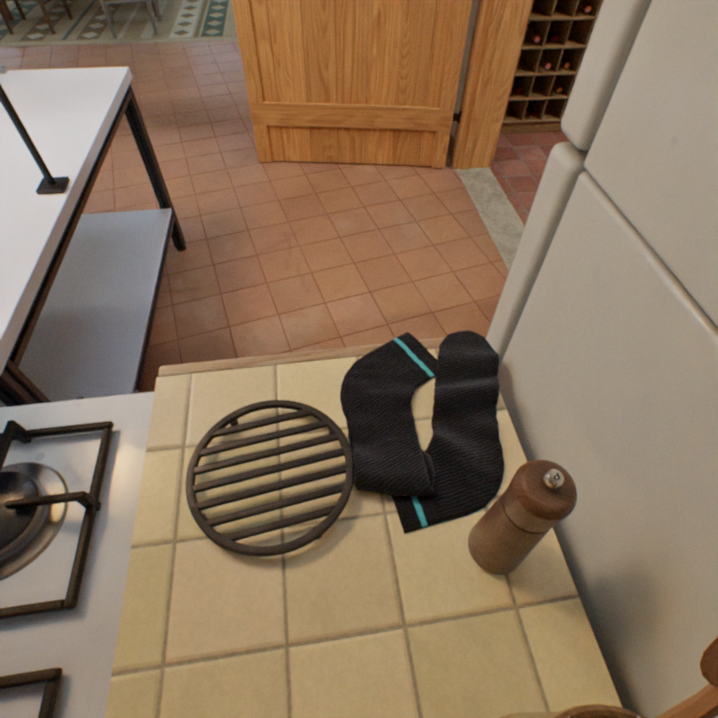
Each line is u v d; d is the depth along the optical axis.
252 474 0.491
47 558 0.489
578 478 0.475
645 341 0.358
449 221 2.306
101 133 1.289
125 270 1.691
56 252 1.037
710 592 0.318
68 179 1.102
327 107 2.360
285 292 1.966
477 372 0.596
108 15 3.708
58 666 0.430
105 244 1.782
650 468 0.366
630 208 0.358
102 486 0.540
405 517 0.479
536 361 0.542
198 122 2.915
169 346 1.770
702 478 0.315
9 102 0.935
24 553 0.488
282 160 2.615
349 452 0.510
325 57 2.189
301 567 0.451
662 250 0.330
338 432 0.525
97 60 3.525
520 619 0.426
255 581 0.442
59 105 1.363
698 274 0.302
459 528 0.478
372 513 0.486
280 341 1.797
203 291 1.960
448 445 0.520
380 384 0.583
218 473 0.510
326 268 2.066
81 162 1.165
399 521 0.481
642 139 0.338
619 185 0.368
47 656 0.435
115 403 0.612
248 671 0.397
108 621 0.454
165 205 1.935
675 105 0.305
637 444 0.379
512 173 2.609
